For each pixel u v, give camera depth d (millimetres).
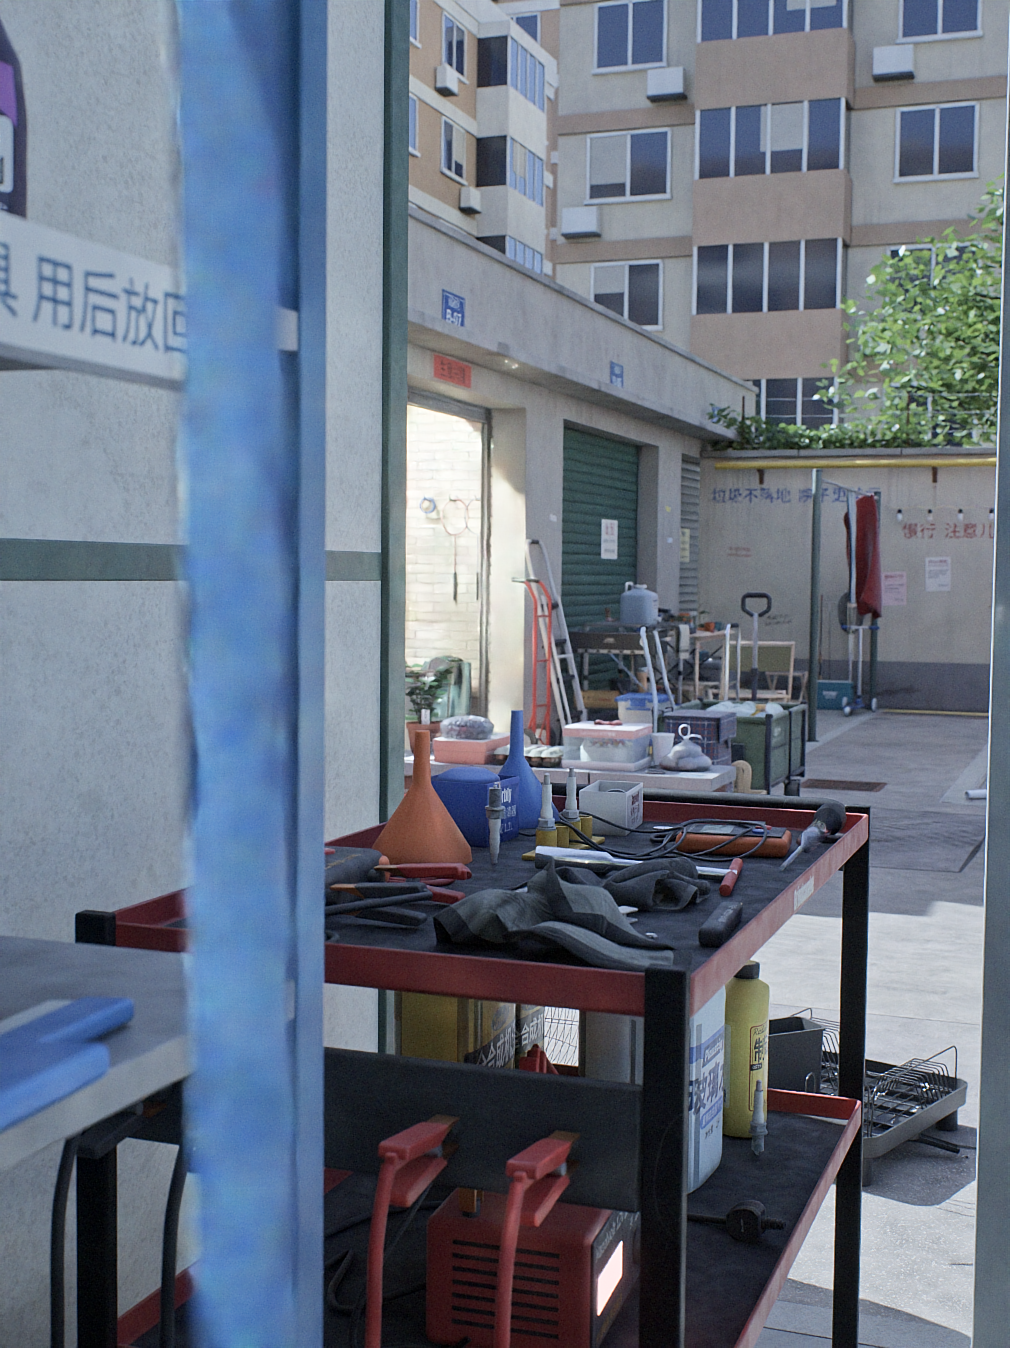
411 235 8813
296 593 892
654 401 12242
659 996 1132
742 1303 1464
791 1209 1682
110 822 1687
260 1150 239
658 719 7207
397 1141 1103
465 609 11078
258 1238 240
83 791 1641
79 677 1628
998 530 2098
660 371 13582
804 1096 1986
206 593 231
